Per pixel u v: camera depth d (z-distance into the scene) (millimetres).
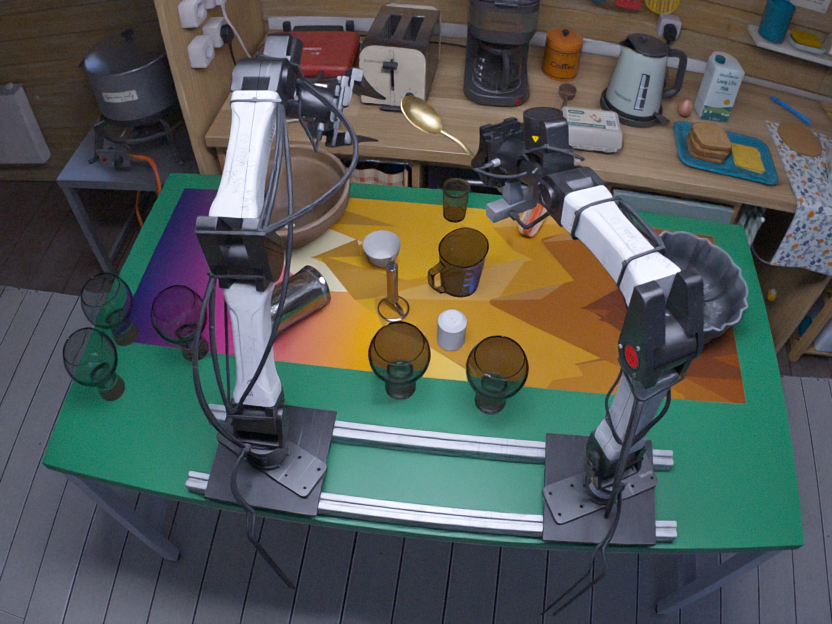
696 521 1014
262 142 804
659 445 1106
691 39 1731
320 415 1108
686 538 996
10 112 2181
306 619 1580
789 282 1945
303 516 1033
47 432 1890
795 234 1513
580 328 1262
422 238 1405
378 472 1083
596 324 1268
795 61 1690
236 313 872
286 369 1206
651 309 683
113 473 1066
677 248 1321
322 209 1420
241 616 1578
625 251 736
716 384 1180
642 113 1579
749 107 1706
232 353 1225
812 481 1778
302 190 1447
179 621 1554
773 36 1548
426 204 1469
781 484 1044
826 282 1700
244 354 902
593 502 997
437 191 1497
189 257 1374
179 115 1982
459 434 1095
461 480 1074
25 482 1776
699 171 1508
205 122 1611
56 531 1686
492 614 1591
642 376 722
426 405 1162
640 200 1575
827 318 1839
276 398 955
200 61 1448
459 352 1229
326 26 1744
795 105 1740
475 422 1141
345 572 1664
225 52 1656
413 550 1705
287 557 1686
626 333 734
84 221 1971
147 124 1839
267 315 905
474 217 1445
